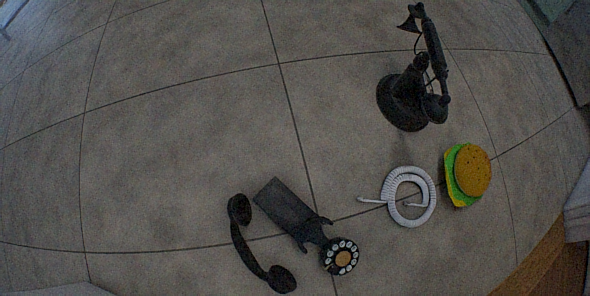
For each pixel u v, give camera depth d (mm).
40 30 682
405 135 523
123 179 463
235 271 411
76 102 531
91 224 417
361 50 607
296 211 419
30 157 458
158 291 381
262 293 396
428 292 390
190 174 476
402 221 436
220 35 611
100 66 576
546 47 798
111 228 420
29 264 333
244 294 394
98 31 635
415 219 453
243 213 407
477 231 437
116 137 498
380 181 483
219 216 449
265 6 658
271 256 425
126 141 496
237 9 652
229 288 397
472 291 378
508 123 553
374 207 463
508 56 676
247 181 476
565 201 445
